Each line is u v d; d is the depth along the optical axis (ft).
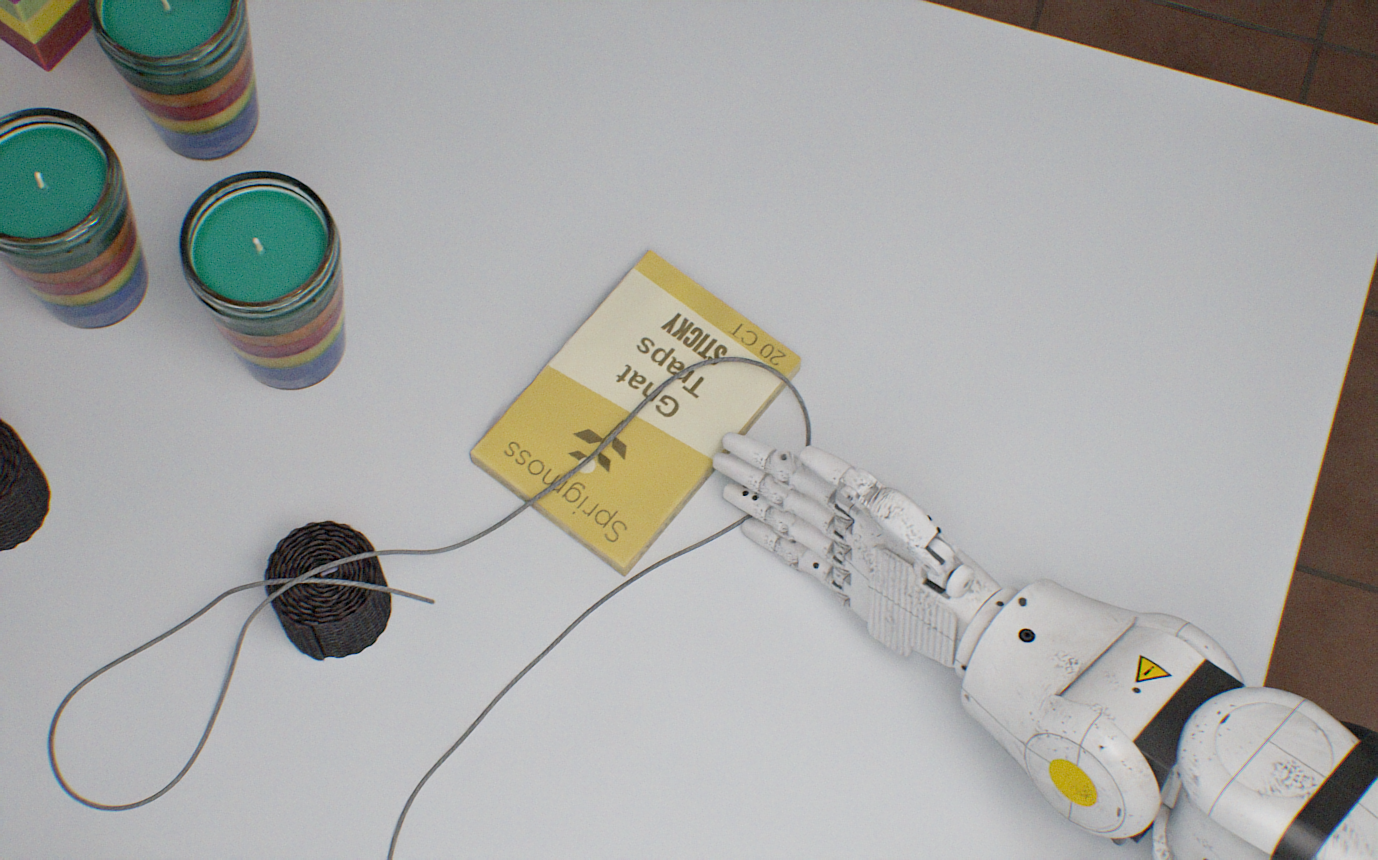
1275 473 4.783
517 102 5.071
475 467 4.795
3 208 4.536
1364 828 3.969
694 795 4.570
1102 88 5.074
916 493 4.772
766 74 5.090
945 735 4.607
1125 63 5.093
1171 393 4.841
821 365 4.866
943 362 4.866
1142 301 4.909
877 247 4.954
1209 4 7.949
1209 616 4.684
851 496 4.271
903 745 4.601
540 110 5.064
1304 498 4.765
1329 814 3.964
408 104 5.070
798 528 4.603
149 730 4.619
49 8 4.961
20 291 4.929
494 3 5.151
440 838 4.545
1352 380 7.500
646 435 4.752
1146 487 4.774
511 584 4.713
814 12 5.140
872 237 4.961
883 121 5.051
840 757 4.593
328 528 4.544
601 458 4.736
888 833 4.544
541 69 5.097
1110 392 4.843
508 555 4.733
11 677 4.656
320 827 4.554
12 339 4.893
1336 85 7.845
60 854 4.541
